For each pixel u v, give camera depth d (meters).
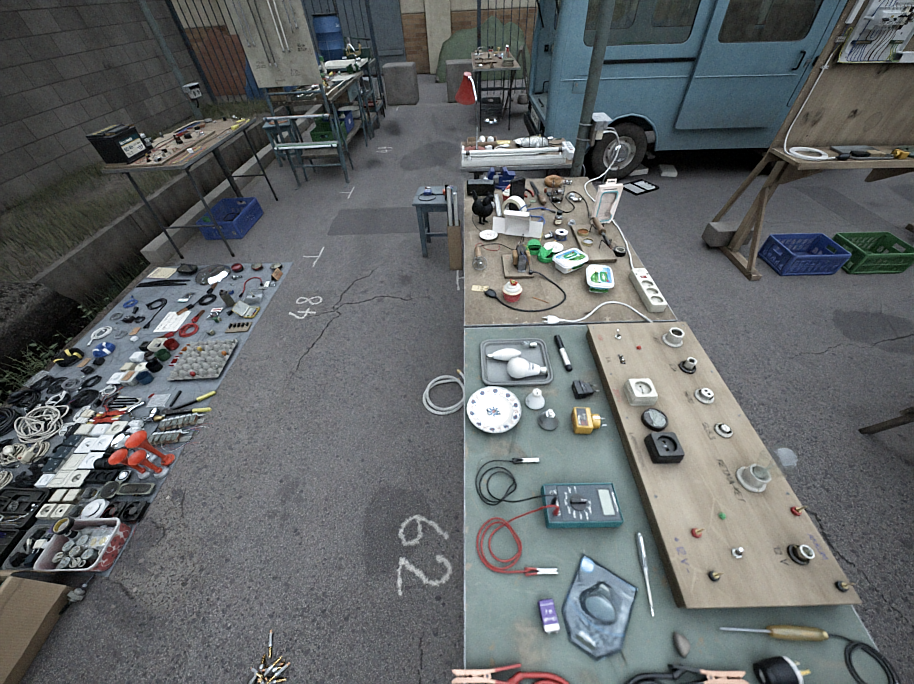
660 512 0.671
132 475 1.580
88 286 2.797
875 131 1.948
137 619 1.208
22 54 3.458
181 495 1.515
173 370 1.978
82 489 1.518
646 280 1.198
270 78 3.118
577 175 1.945
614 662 0.558
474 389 0.946
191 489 1.528
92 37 4.142
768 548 0.620
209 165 4.165
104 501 1.473
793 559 0.603
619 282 1.246
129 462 1.451
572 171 1.942
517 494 0.750
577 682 0.544
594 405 0.897
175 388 1.926
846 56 1.699
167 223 3.564
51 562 1.308
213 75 7.371
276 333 2.207
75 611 1.228
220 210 3.260
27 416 1.751
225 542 1.375
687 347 0.961
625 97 3.037
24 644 1.079
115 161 2.290
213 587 1.270
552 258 1.339
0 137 3.292
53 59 3.735
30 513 1.449
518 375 0.930
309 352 2.081
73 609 1.232
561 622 0.597
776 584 0.583
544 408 0.896
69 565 1.284
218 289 2.558
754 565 0.603
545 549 0.675
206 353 2.070
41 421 1.749
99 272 2.885
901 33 1.625
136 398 1.879
